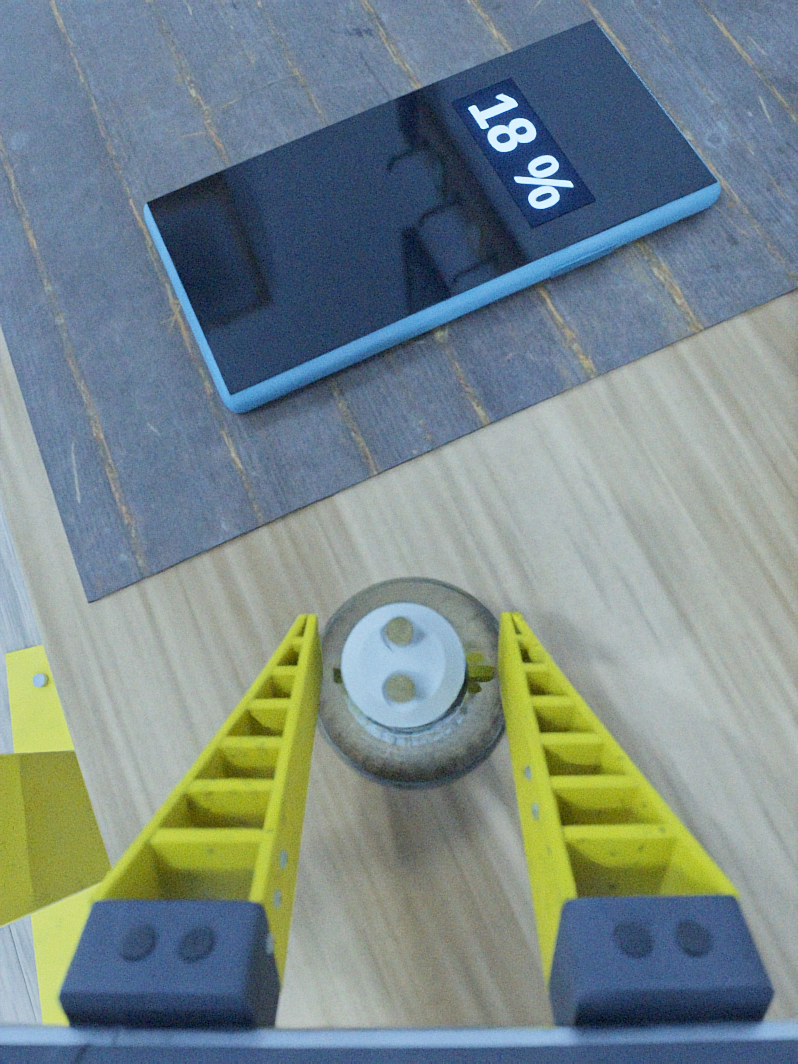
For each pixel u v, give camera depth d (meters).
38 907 0.446
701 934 0.089
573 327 0.198
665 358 0.195
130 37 0.238
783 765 0.165
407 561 0.184
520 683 0.134
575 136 0.203
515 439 0.191
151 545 0.187
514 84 0.209
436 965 0.158
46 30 0.241
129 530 0.189
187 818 0.114
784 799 0.163
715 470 0.186
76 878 0.498
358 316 0.191
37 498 0.194
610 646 0.175
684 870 0.103
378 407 0.194
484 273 0.192
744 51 0.222
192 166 0.221
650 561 0.180
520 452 0.190
